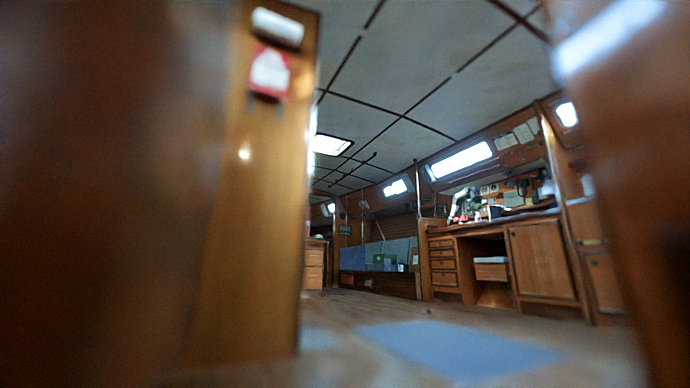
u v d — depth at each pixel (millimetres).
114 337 152
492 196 3094
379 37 1823
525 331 1597
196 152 398
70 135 139
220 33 391
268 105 1298
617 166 531
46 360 122
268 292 1070
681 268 439
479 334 1487
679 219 445
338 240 5202
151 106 192
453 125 2806
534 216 2193
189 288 585
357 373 913
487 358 1082
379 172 4187
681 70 464
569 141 2238
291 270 1136
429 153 3420
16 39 104
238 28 1338
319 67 2084
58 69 144
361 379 864
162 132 191
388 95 2431
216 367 928
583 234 1878
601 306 1726
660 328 451
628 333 486
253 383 820
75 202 133
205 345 930
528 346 1266
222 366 937
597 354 1173
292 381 840
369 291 3955
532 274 2147
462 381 853
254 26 1385
